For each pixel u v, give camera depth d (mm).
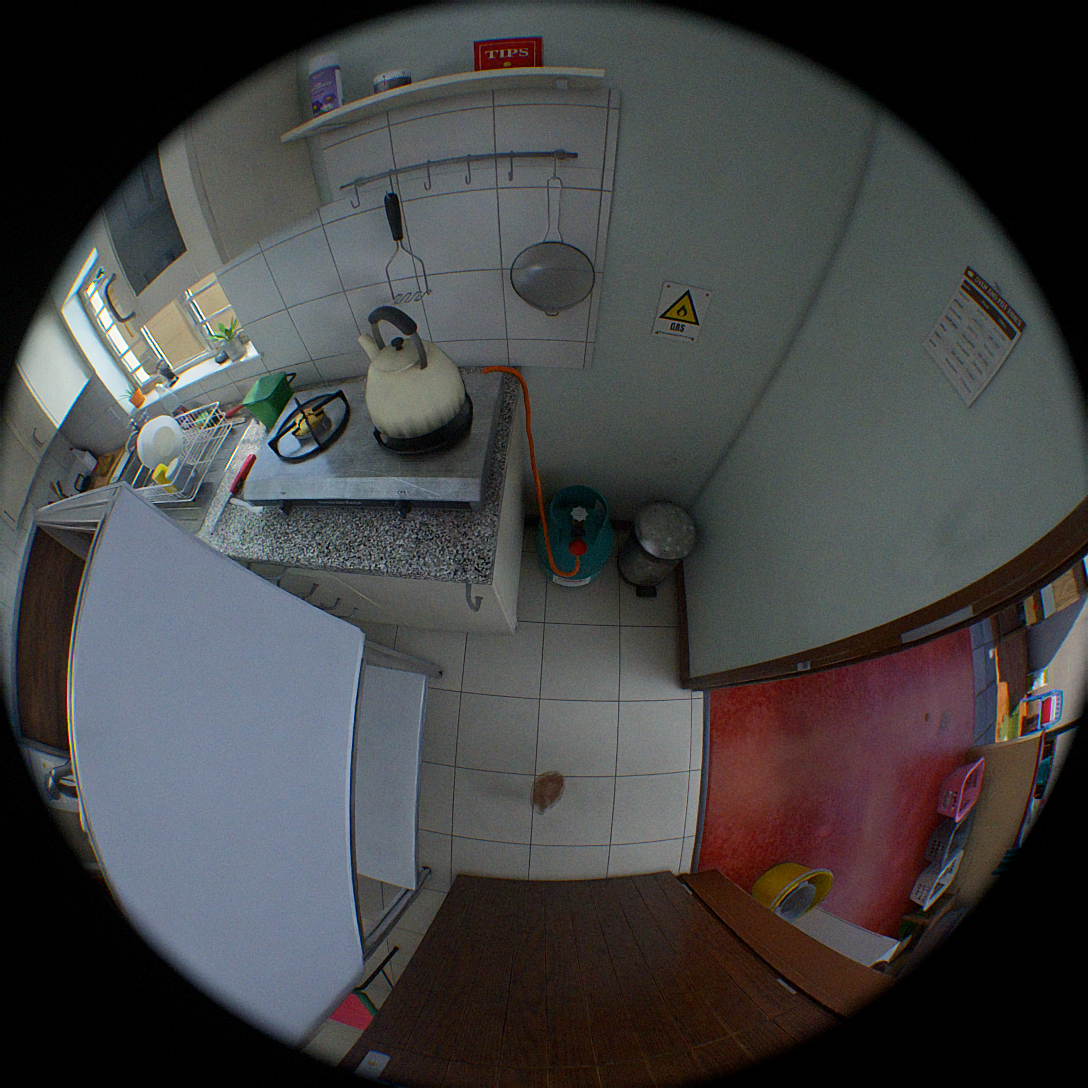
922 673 1276
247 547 633
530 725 1310
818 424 614
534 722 1316
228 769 264
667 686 1374
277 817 326
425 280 557
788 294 535
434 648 1436
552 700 1355
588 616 1505
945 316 177
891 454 400
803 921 590
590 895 868
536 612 1511
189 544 256
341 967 244
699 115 202
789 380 703
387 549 634
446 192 412
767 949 334
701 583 1308
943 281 142
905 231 157
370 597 937
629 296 647
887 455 411
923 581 330
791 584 734
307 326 674
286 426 674
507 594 1024
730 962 325
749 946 384
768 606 831
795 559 724
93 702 88
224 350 717
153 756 149
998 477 162
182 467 633
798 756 1191
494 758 1249
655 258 545
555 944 558
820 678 1347
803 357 624
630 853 1060
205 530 652
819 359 565
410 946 774
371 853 853
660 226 471
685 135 258
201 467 754
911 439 344
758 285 542
